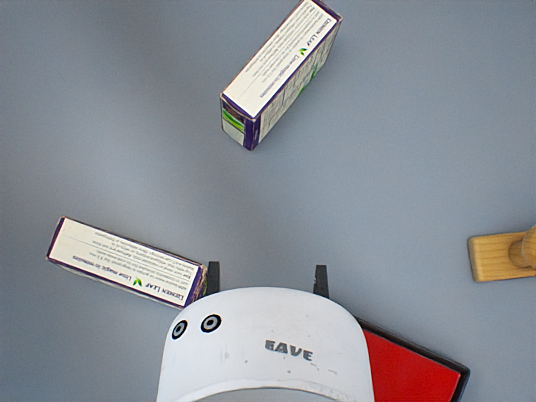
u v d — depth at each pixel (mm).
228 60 518
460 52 533
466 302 503
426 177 515
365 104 521
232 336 249
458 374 481
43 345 476
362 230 506
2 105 500
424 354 491
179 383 242
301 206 505
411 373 478
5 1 512
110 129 503
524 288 508
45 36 510
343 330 262
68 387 473
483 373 496
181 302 417
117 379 477
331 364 246
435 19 535
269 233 500
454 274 506
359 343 265
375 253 504
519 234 497
